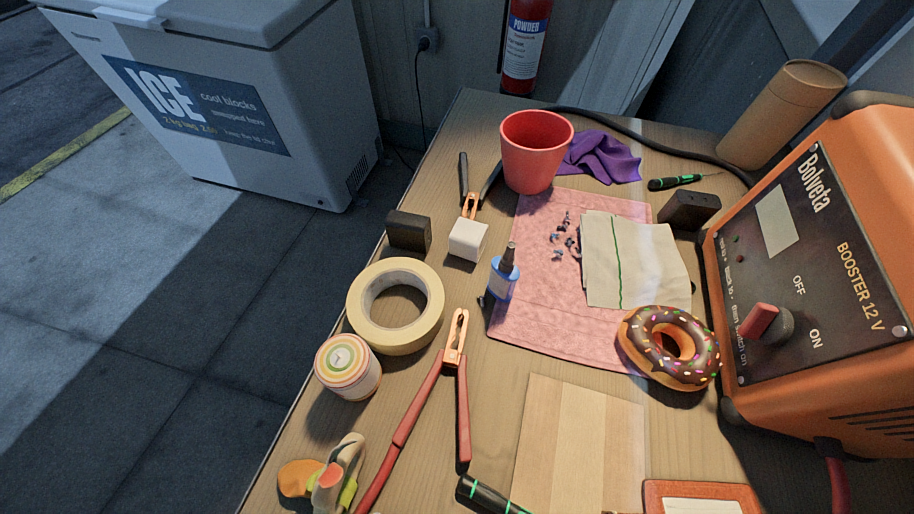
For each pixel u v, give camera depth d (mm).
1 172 1772
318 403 363
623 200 535
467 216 514
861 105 293
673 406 370
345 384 305
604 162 568
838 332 257
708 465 340
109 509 1013
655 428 357
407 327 374
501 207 526
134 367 1240
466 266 464
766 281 337
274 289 1428
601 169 572
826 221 290
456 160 585
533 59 1239
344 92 1384
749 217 385
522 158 467
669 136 635
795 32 726
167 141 1533
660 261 447
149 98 1320
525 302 432
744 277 368
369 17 1431
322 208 1624
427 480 327
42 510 1010
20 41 2510
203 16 973
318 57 1183
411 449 341
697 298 445
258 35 957
